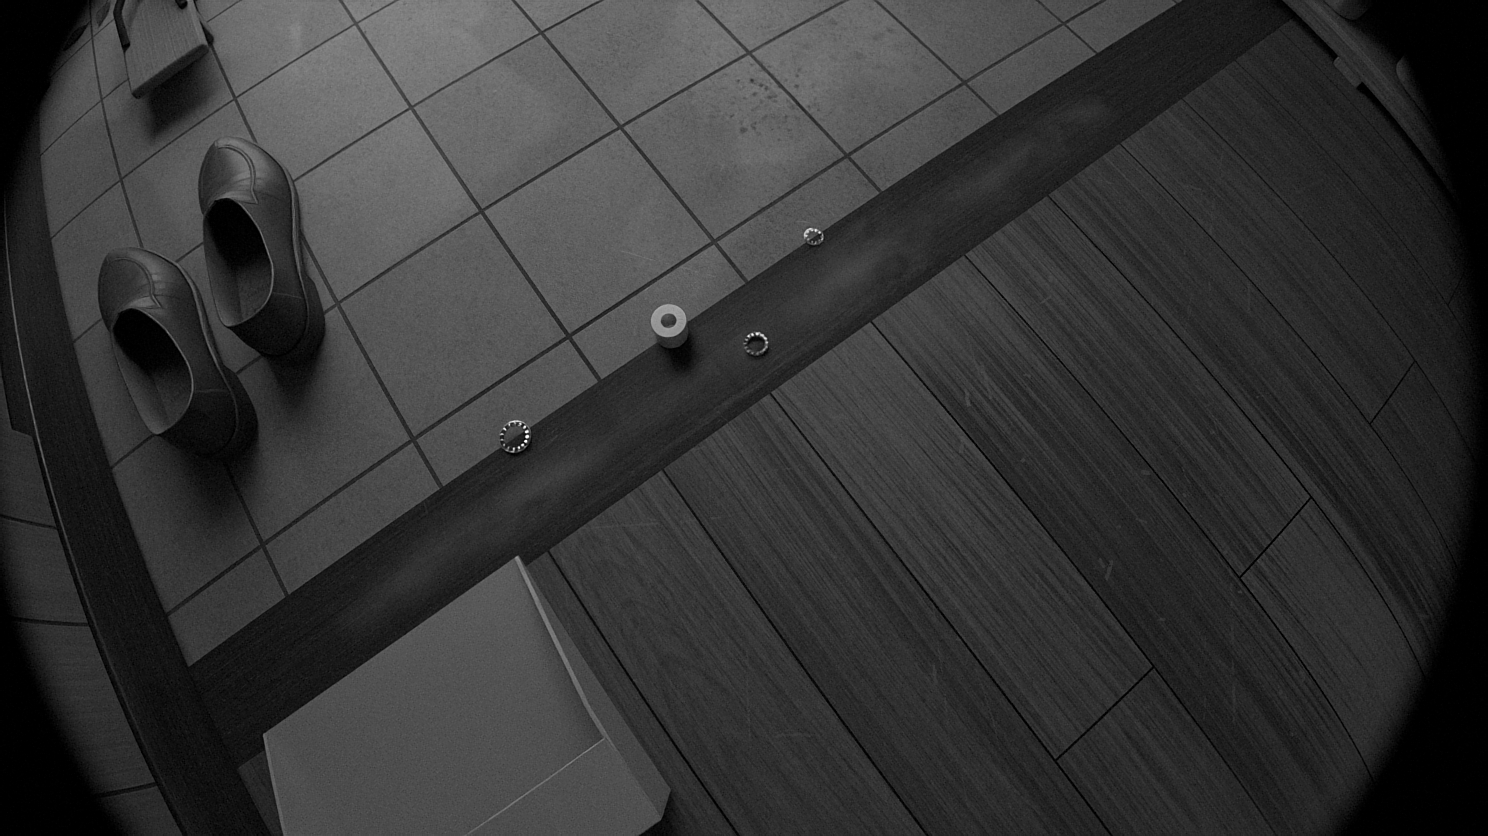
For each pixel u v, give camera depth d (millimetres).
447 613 472
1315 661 456
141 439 518
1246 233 563
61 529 391
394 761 442
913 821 433
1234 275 551
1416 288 549
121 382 533
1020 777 440
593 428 514
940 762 444
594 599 477
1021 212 567
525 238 568
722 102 608
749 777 443
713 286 554
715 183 583
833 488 500
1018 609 473
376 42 636
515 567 482
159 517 499
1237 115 602
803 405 518
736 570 483
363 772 440
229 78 629
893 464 505
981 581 479
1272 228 565
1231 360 528
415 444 517
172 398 503
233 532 496
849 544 488
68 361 517
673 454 508
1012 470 503
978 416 515
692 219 573
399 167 591
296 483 508
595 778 385
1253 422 512
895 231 562
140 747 352
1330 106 610
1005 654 464
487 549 488
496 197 580
